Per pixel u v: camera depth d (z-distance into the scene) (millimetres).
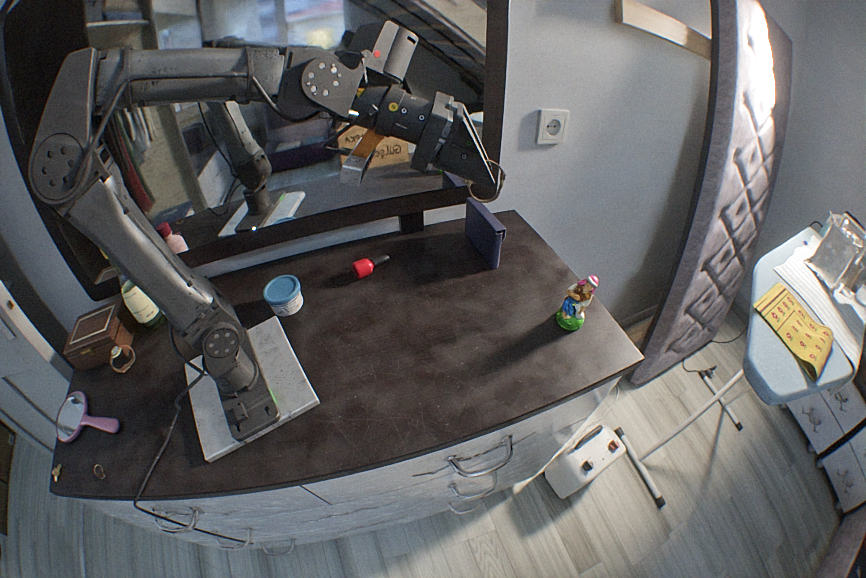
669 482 941
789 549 518
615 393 1253
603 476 1008
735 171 699
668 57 569
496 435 464
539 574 783
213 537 558
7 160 210
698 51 517
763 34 427
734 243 926
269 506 431
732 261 994
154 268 244
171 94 180
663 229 1065
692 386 1229
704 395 1186
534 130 646
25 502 519
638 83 613
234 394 390
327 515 552
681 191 949
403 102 325
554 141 667
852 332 333
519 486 1016
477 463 554
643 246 1091
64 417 326
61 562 427
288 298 505
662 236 1094
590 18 478
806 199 938
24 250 340
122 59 128
